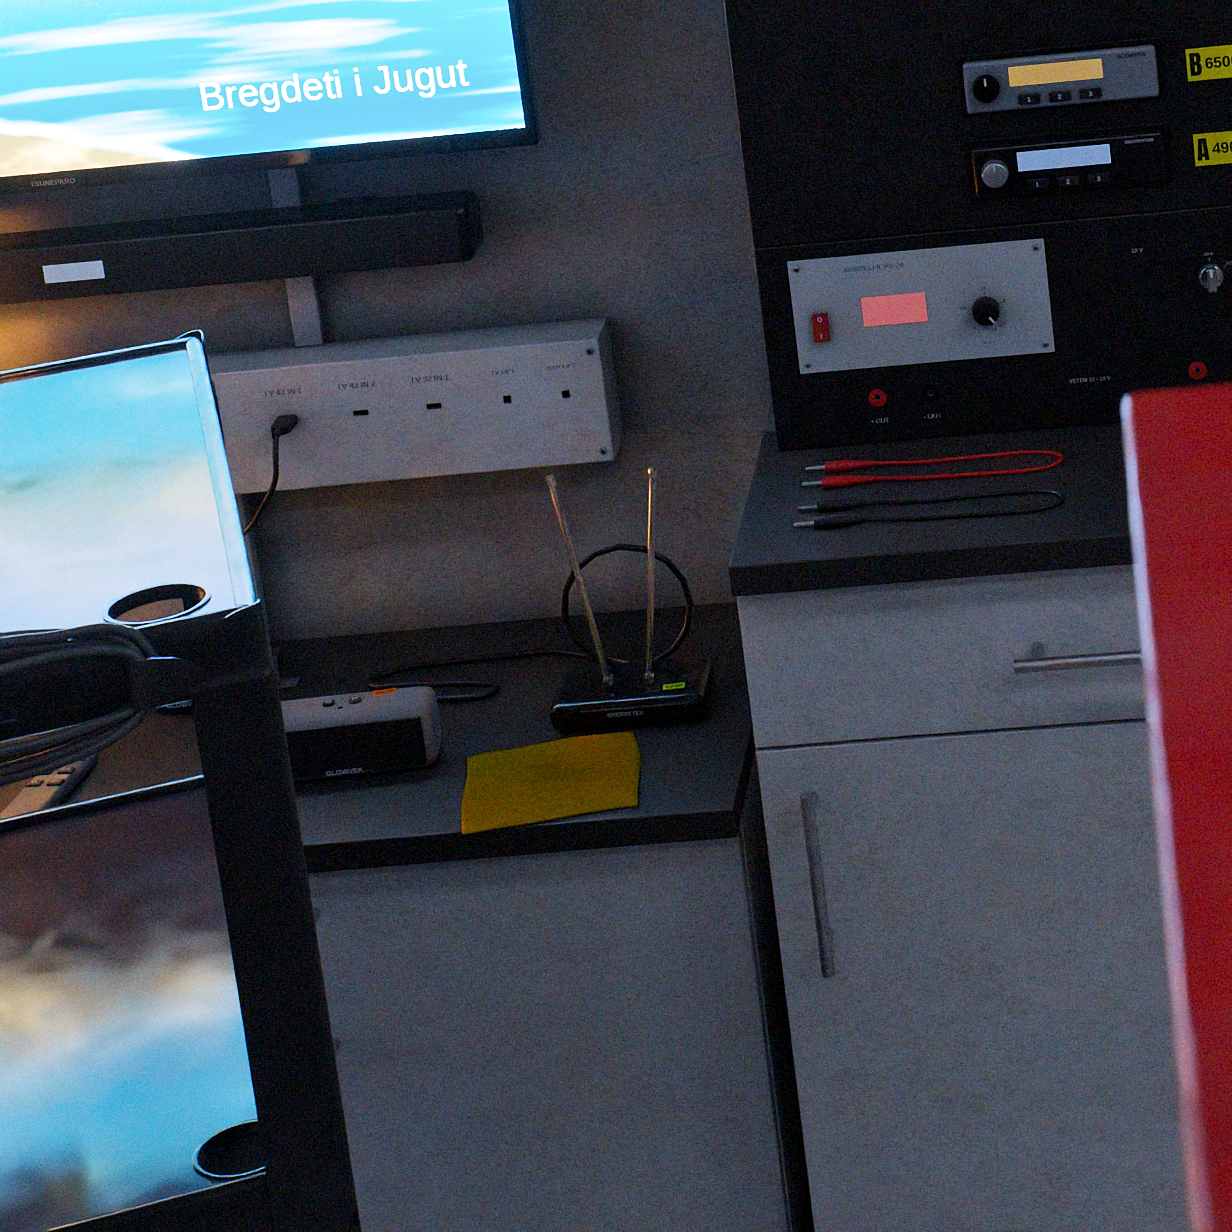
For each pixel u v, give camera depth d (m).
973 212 2.824
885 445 2.873
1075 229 2.822
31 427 2.377
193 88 2.999
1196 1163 0.353
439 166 3.115
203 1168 3.122
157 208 3.141
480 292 3.143
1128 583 2.623
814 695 2.662
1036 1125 2.745
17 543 2.122
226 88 2.998
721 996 2.799
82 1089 2.164
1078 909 2.695
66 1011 2.275
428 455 3.106
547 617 3.222
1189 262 2.824
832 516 2.678
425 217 3.033
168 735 3.037
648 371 3.153
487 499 3.195
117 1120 2.119
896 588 2.636
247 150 3.011
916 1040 2.732
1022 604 2.633
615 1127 2.835
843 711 2.664
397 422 3.100
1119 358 2.849
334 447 3.110
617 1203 2.853
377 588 3.225
